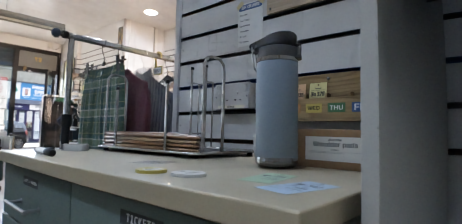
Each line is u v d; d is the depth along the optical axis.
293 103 0.594
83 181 0.519
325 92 0.869
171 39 5.852
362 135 0.326
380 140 0.317
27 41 6.584
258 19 1.057
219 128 1.139
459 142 0.676
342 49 0.865
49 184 0.642
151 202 0.398
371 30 0.327
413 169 0.422
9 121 6.288
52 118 5.332
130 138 0.934
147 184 0.406
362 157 0.324
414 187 0.425
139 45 5.590
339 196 0.339
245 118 1.064
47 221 0.639
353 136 0.599
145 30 5.692
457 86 0.686
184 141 0.781
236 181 0.421
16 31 6.181
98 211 0.505
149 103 1.323
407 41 0.419
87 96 1.502
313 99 0.865
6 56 6.403
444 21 0.709
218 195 0.328
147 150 0.857
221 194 0.331
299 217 0.267
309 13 0.938
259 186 0.384
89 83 1.501
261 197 0.321
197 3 1.264
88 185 0.507
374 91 0.321
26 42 6.569
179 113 1.308
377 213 0.311
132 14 5.215
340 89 0.847
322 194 0.347
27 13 5.199
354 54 0.842
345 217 0.337
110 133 1.009
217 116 1.149
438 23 0.643
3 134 6.156
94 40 1.392
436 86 0.586
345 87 0.839
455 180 0.675
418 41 0.475
